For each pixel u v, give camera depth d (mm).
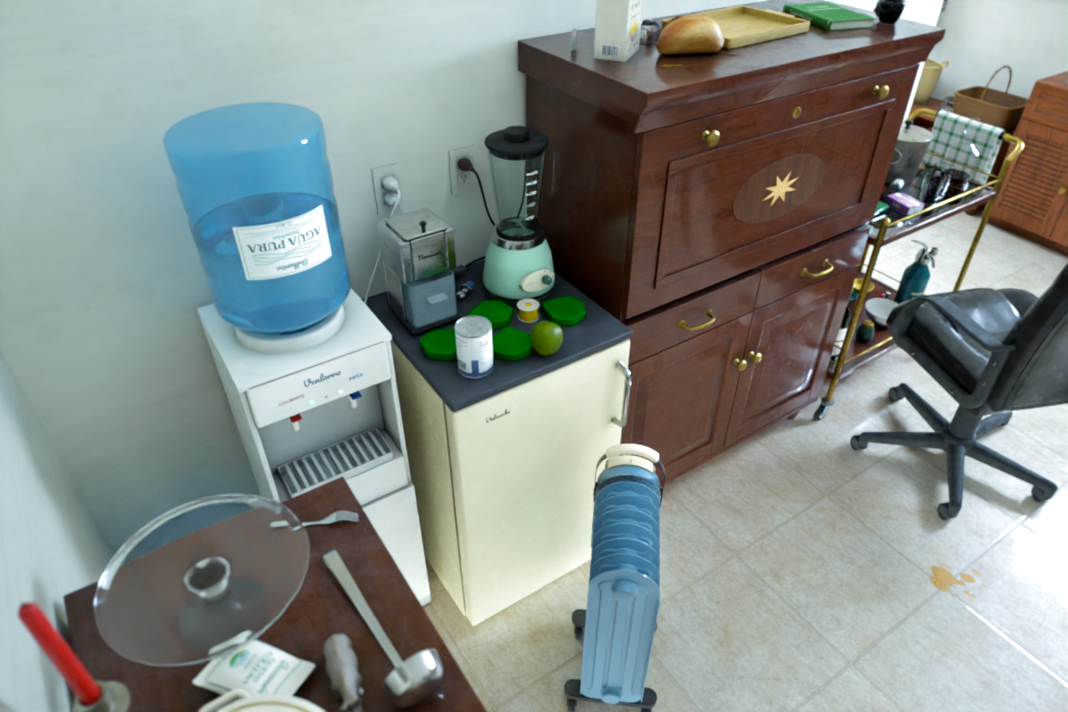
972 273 3520
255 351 1428
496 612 1970
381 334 1476
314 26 1433
